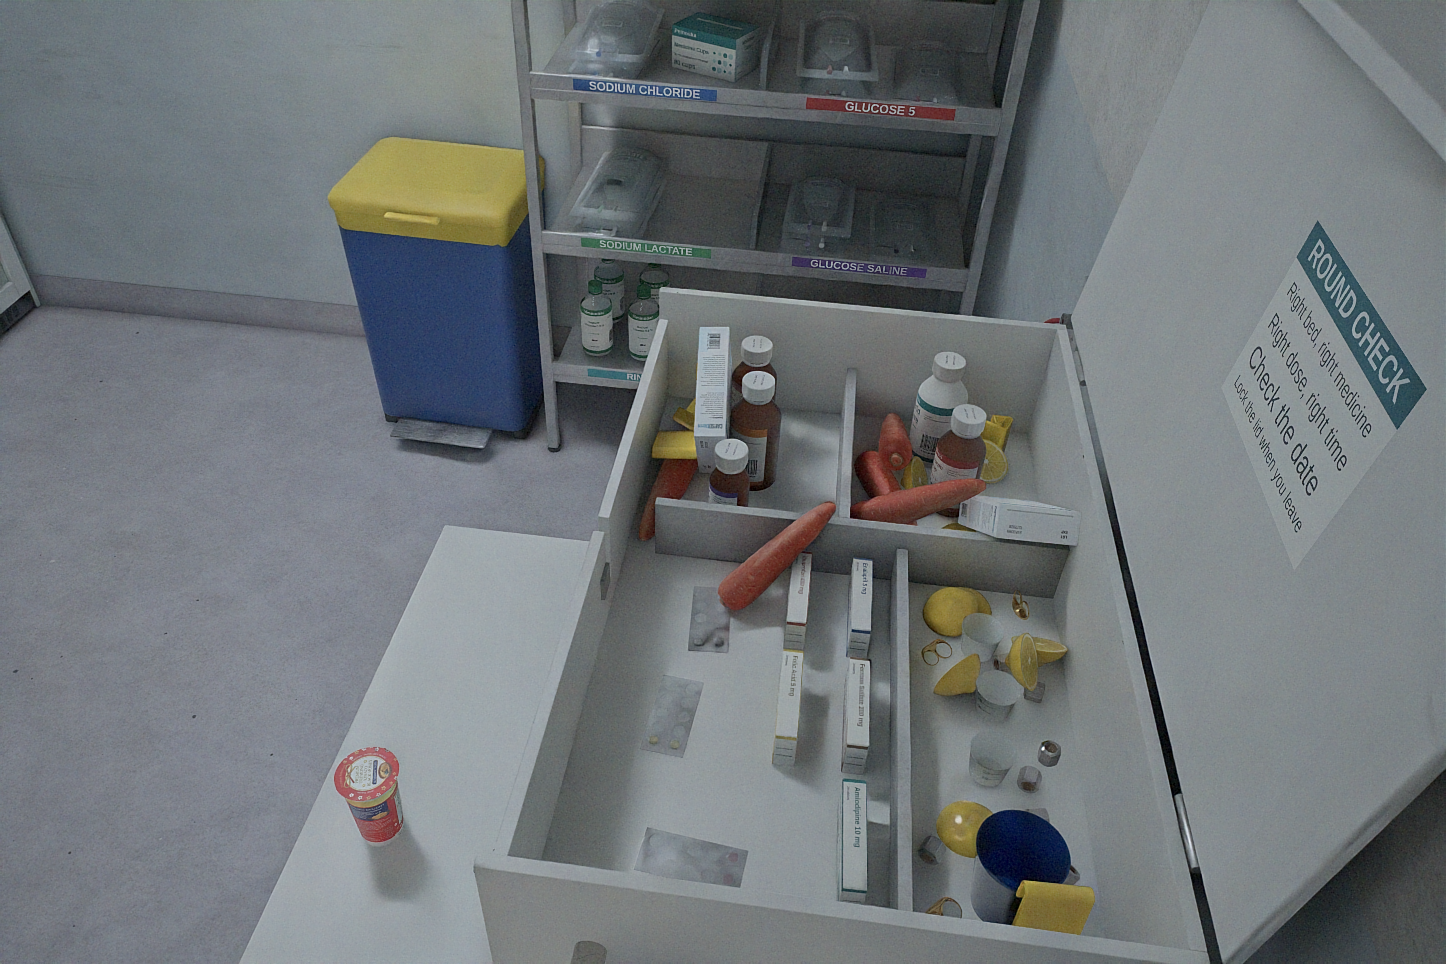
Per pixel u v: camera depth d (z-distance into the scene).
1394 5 0.507
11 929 1.753
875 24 2.353
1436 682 0.563
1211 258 0.945
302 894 1.215
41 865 1.839
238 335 3.079
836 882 0.926
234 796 1.950
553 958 0.827
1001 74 2.405
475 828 1.284
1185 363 0.954
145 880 1.824
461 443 2.647
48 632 2.227
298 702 2.112
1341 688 0.641
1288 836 0.664
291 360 2.993
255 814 1.924
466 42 2.515
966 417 1.213
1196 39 1.087
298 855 1.250
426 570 1.605
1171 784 1.035
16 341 3.021
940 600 1.145
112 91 2.711
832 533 1.170
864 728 0.993
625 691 1.075
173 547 2.425
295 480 2.611
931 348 1.355
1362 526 0.652
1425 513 0.598
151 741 2.034
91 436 2.714
